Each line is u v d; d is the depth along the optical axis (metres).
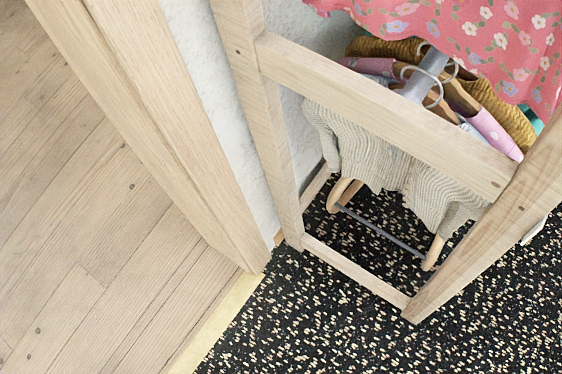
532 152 0.354
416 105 0.447
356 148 0.688
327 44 0.854
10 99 1.579
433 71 0.482
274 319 1.173
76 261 1.289
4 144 1.495
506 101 0.420
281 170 0.788
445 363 1.080
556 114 0.312
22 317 1.228
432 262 1.014
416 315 1.037
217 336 1.166
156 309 1.211
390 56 0.682
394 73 0.641
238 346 1.152
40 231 1.339
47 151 1.457
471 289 1.149
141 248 1.285
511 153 0.604
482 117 0.590
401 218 1.249
